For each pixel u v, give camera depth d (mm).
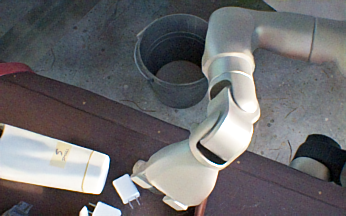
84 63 2097
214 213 979
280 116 2002
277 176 1000
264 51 2112
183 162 754
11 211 951
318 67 2082
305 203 984
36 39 2133
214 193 994
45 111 1062
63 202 989
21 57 2102
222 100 750
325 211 978
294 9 1609
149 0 2210
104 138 1039
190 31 1959
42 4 2205
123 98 2036
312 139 1220
